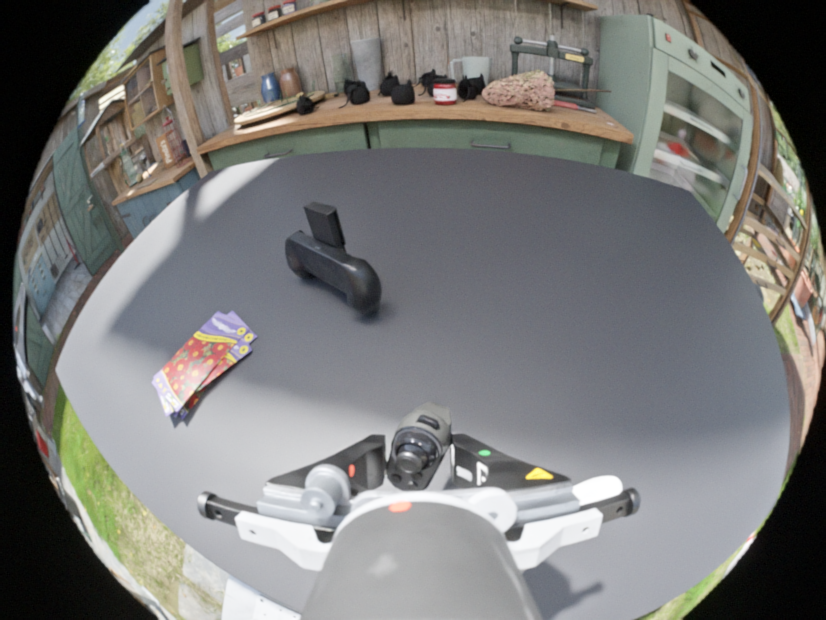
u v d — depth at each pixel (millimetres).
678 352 276
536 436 242
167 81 823
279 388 291
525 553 71
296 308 365
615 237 424
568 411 254
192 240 521
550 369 286
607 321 318
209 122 1198
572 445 232
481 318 336
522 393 272
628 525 170
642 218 464
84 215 1724
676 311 316
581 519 80
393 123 822
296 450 247
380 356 312
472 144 799
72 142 981
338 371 302
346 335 332
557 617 126
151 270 472
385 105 820
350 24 948
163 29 585
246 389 291
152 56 677
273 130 858
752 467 142
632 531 165
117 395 277
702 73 374
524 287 363
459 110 736
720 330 284
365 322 343
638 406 244
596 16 678
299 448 248
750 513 90
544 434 243
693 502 160
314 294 379
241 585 339
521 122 722
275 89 1160
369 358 311
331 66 1128
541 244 417
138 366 312
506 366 293
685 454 198
